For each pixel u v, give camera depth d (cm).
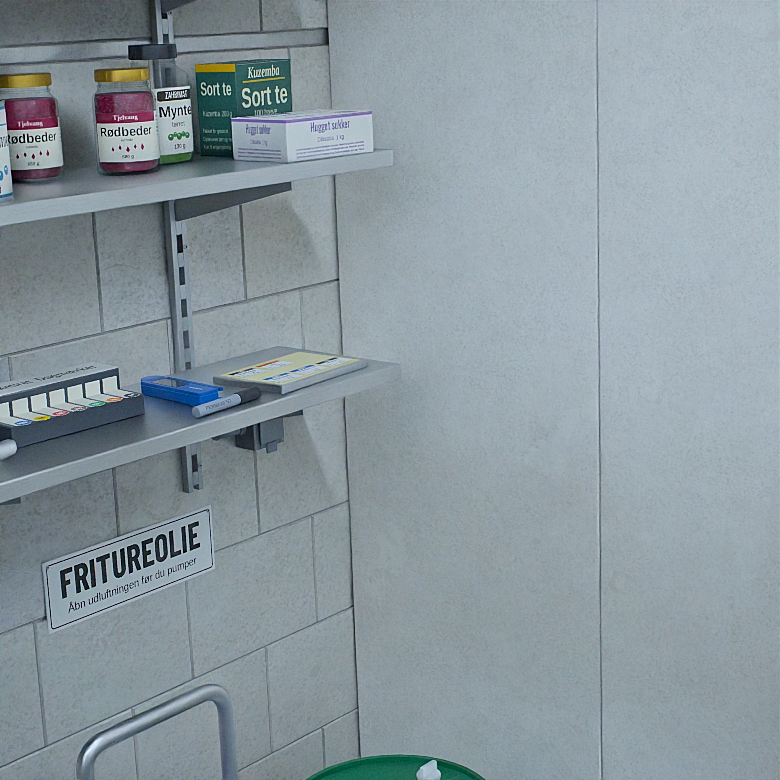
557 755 268.1
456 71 252.9
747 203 225.2
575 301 247.3
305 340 274.3
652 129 232.5
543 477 258.1
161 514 253.6
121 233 240.3
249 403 228.4
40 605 237.2
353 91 267.3
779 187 221.6
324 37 268.6
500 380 259.8
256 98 240.8
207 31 248.5
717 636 243.0
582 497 254.0
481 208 255.2
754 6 218.6
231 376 239.9
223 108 238.0
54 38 226.6
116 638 249.5
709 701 246.3
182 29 244.5
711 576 241.5
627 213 238.1
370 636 290.8
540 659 266.2
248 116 234.8
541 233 248.8
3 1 219.3
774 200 222.5
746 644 240.0
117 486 245.8
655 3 228.1
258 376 239.2
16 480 195.8
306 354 253.0
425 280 265.6
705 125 227.0
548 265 249.1
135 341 245.1
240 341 262.3
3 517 230.1
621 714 257.7
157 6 238.1
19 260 226.6
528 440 258.6
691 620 245.4
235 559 267.7
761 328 227.8
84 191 200.5
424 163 260.8
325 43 269.5
